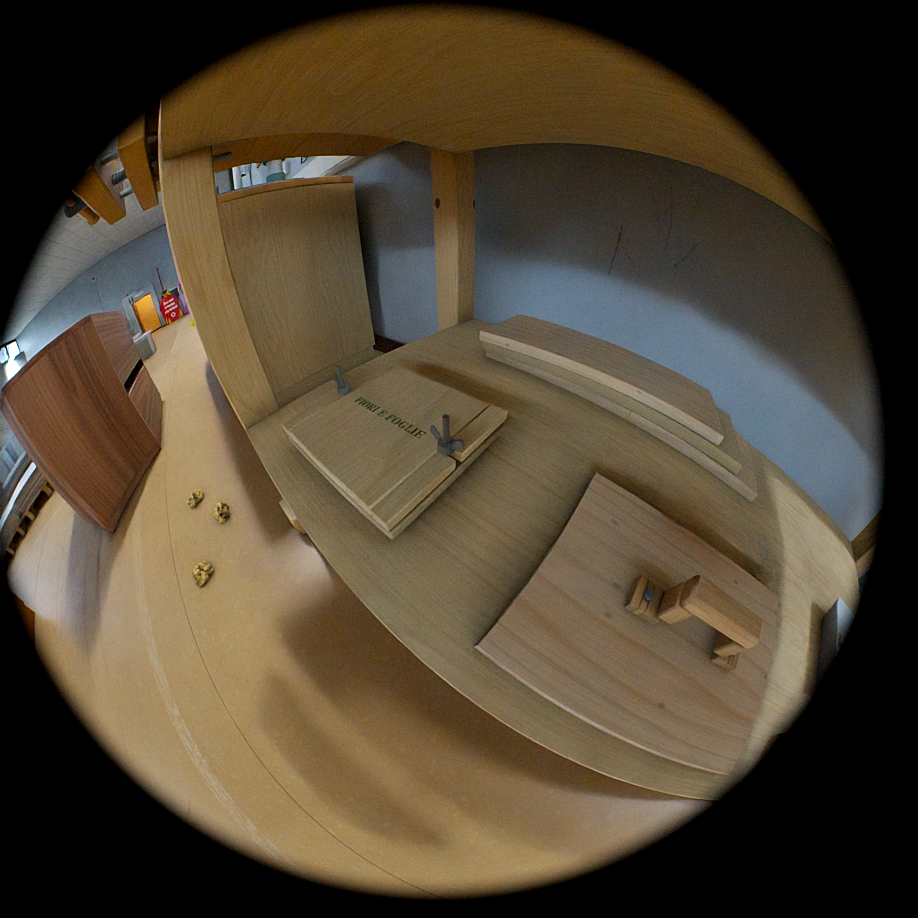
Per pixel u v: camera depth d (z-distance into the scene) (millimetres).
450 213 423
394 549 215
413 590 189
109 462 482
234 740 189
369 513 209
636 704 90
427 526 230
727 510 200
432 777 201
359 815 127
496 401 361
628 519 199
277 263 602
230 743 180
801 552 111
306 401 385
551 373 381
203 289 203
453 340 523
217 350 259
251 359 305
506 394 373
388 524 196
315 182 503
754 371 271
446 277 542
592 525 200
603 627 139
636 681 103
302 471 281
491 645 142
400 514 203
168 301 7087
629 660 116
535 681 120
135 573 390
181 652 290
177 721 162
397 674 343
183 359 1766
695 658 97
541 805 133
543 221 443
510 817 123
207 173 110
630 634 130
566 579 170
